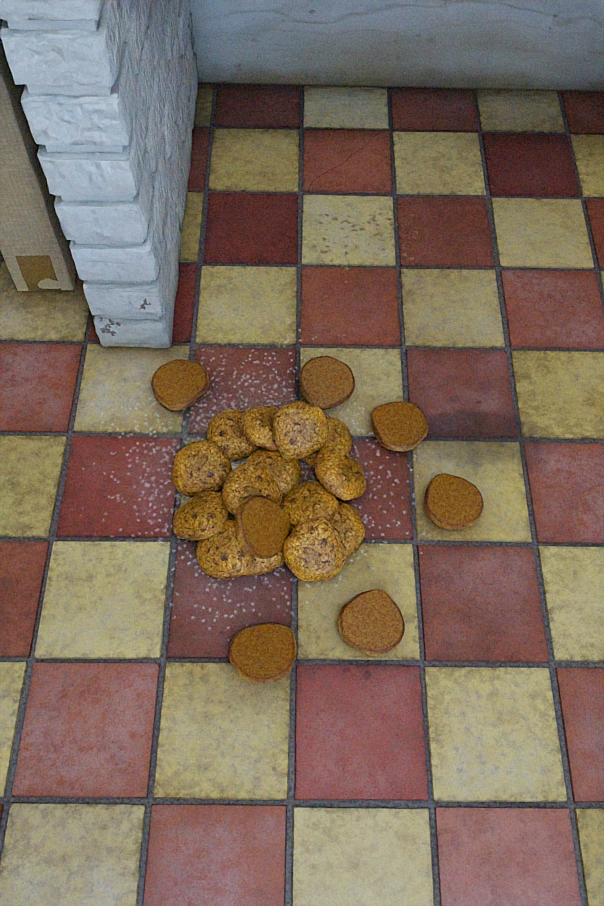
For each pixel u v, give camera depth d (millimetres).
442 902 893
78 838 915
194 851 911
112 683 998
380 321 1274
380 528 1105
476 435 1178
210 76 1525
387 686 1004
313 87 1533
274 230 1362
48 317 1264
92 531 1094
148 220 1051
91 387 1204
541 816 936
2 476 1131
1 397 1193
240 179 1417
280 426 1098
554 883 904
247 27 1442
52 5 775
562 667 1022
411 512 1119
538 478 1146
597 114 1517
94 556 1076
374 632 1009
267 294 1296
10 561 1071
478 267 1336
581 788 952
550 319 1283
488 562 1084
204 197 1399
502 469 1153
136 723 976
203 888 894
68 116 881
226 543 1045
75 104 868
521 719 988
